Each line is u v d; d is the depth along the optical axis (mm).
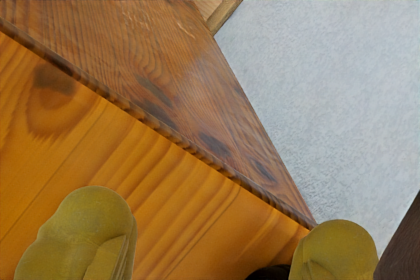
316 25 963
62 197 450
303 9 1010
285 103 924
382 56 820
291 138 875
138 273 481
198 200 467
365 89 814
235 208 474
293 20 1016
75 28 617
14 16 542
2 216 448
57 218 202
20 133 429
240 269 493
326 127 833
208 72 812
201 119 653
